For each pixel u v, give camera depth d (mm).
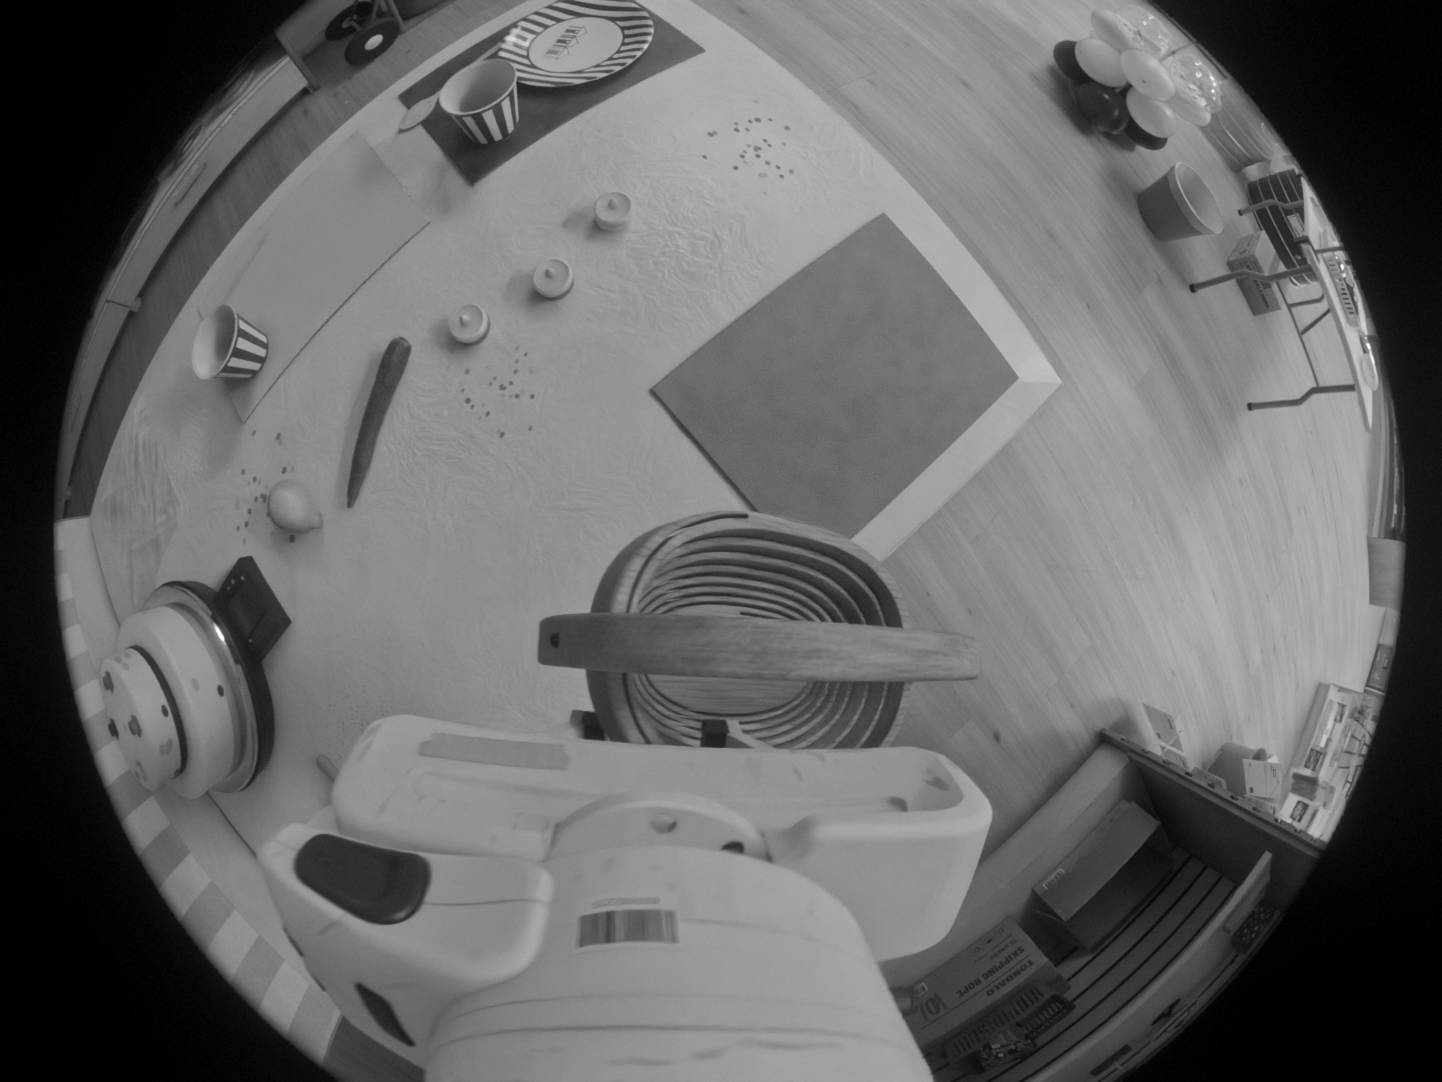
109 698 279
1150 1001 603
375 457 523
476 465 535
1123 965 1060
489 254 524
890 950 141
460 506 536
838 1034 58
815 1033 56
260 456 505
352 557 525
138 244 760
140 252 815
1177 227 1282
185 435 486
